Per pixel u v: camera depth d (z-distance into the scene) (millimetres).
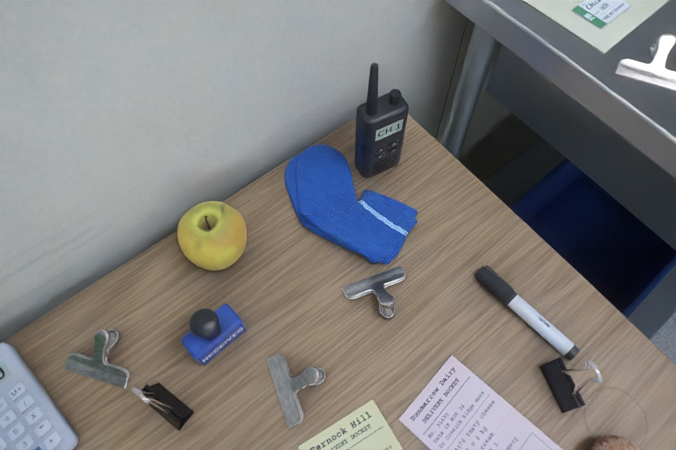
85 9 366
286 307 566
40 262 530
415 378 528
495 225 611
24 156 423
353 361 537
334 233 589
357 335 550
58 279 569
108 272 622
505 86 723
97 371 530
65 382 529
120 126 468
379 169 635
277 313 563
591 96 524
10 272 511
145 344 548
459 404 513
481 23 594
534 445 493
